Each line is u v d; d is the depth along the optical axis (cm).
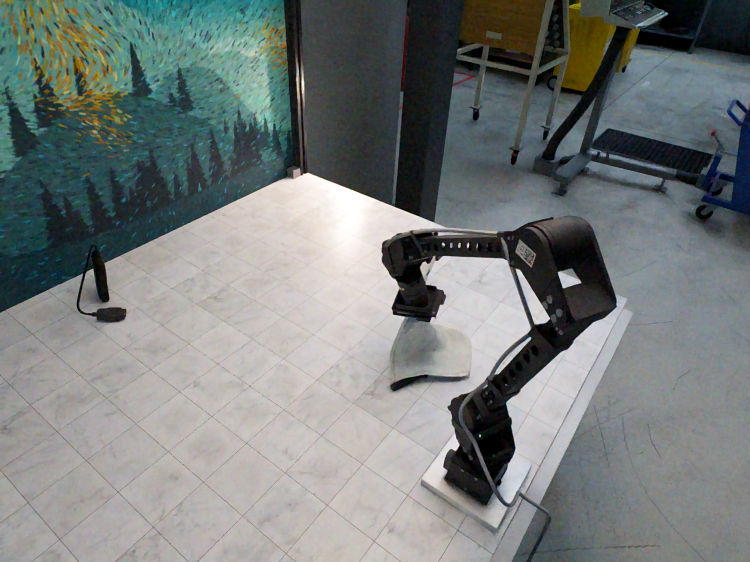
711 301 268.4
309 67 209.6
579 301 61.3
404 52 264.4
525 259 64.0
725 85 609.6
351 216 177.9
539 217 331.5
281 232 167.4
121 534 87.9
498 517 91.7
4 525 88.1
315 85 216.6
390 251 102.4
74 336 125.1
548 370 123.6
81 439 102.3
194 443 102.8
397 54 255.6
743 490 181.0
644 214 341.6
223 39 152.5
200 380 115.9
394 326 133.5
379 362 123.0
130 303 135.8
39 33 113.6
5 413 106.4
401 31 250.7
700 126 488.0
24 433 102.8
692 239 318.4
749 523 171.2
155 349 122.9
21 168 121.4
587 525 168.0
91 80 126.5
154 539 87.5
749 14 726.6
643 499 176.4
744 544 165.4
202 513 91.5
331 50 216.1
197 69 149.4
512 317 138.7
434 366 122.6
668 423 203.1
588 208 344.6
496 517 91.7
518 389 81.1
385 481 98.1
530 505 96.0
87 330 127.0
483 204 342.1
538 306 143.0
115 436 103.2
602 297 62.3
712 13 750.5
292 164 199.8
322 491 95.9
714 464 189.0
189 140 156.7
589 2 287.2
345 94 235.1
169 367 118.6
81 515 90.1
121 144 139.4
